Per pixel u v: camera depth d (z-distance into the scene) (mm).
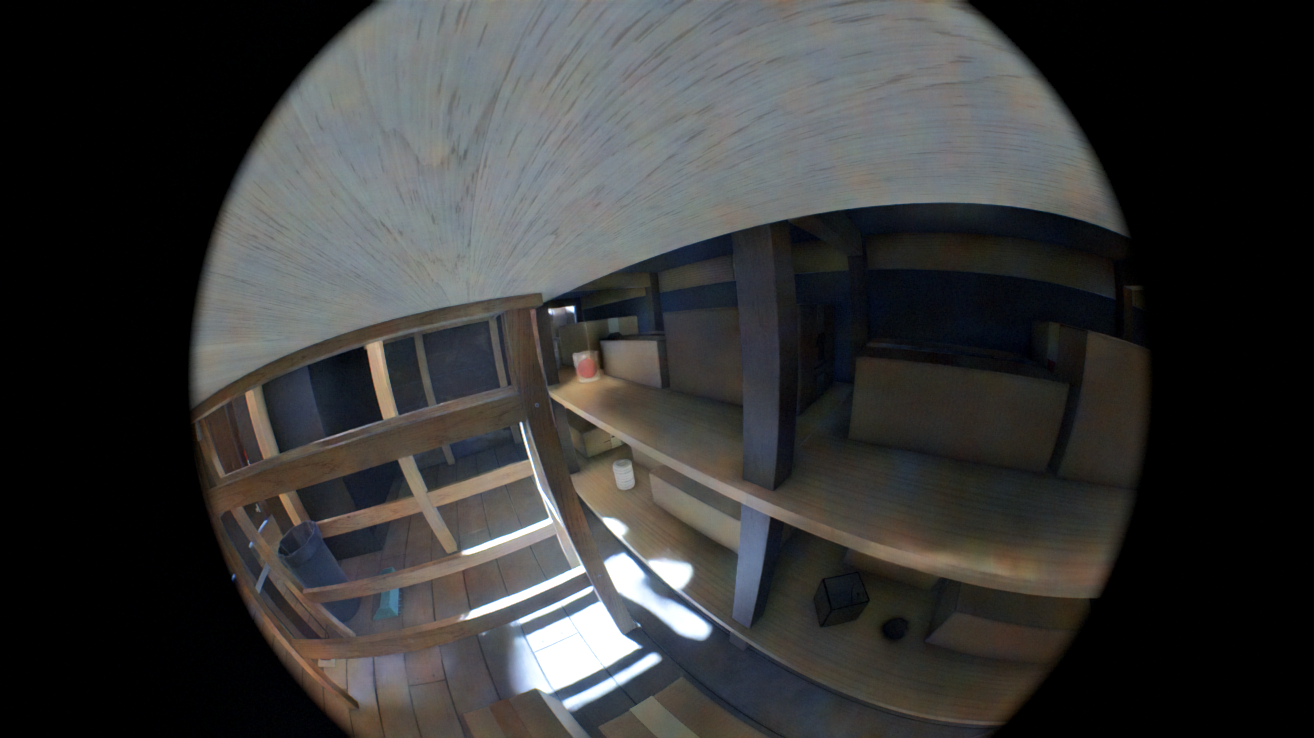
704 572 528
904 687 125
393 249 86
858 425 342
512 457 1425
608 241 192
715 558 566
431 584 502
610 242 196
